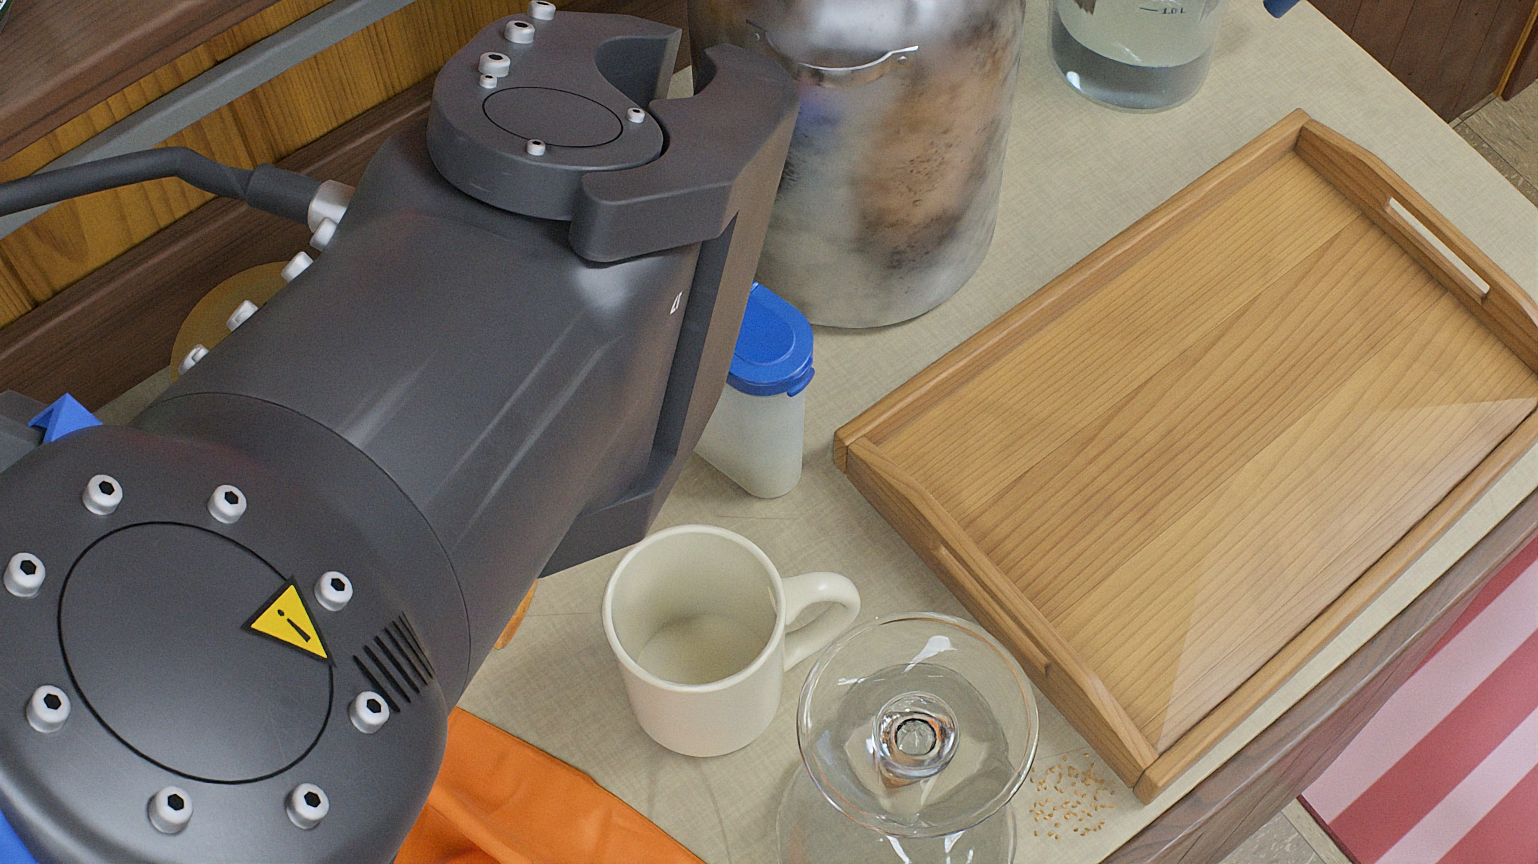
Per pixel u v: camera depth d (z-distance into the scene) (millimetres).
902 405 829
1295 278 895
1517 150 2113
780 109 328
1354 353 870
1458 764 1669
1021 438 845
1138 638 788
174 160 311
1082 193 937
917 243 824
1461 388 858
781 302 750
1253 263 900
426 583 216
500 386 247
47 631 162
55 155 747
